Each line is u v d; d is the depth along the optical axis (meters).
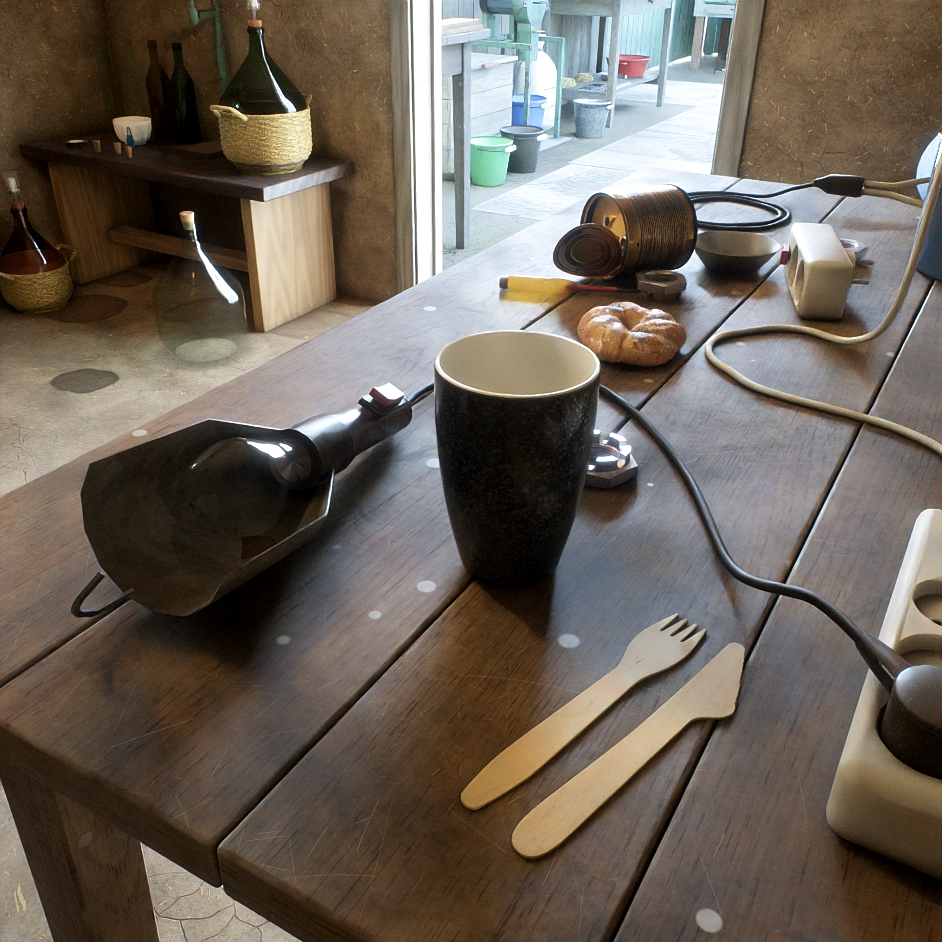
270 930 1.188
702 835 0.363
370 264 3.115
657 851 0.358
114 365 2.686
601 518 0.556
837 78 2.186
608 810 0.372
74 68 3.198
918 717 0.336
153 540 0.497
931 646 0.409
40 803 0.563
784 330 0.814
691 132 5.807
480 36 3.296
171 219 3.505
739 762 0.395
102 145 3.080
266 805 0.373
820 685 0.435
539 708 0.420
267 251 2.825
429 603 0.484
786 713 0.420
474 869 0.349
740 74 2.271
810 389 0.715
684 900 0.339
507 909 0.335
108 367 2.673
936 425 0.665
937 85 2.094
